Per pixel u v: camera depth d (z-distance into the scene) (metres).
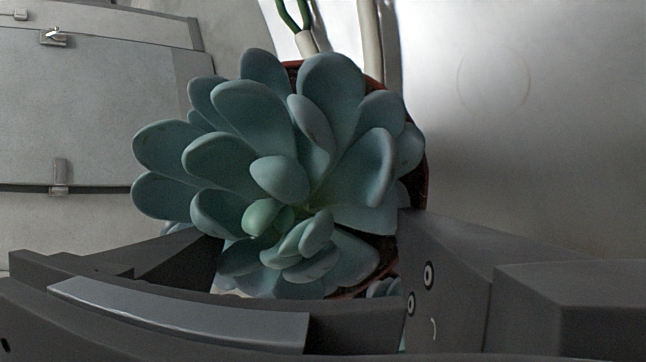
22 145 1.364
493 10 0.077
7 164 1.317
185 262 0.083
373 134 0.071
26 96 1.453
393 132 0.067
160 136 0.115
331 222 0.073
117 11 1.879
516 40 0.064
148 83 1.638
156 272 0.070
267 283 0.114
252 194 0.101
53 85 1.506
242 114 0.096
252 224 0.082
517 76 0.065
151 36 1.866
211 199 0.108
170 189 0.126
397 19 0.175
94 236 1.357
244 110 0.094
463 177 0.106
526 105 0.059
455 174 0.114
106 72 1.602
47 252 1.284
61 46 1.599
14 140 1.364
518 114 0.065
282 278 0.102
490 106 0.086
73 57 1.590
